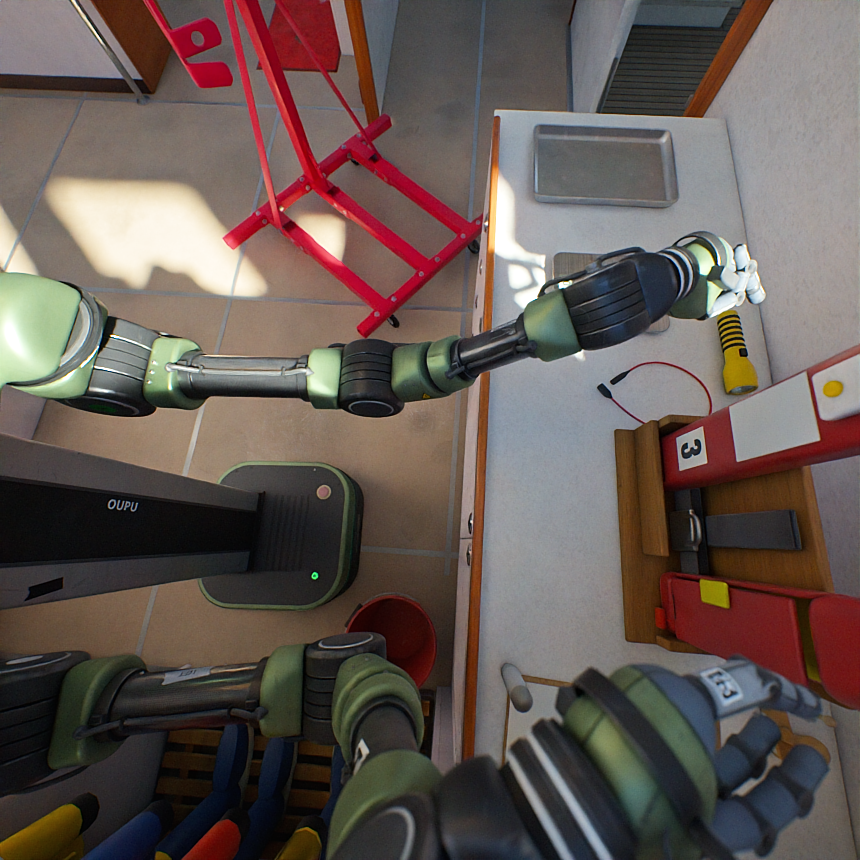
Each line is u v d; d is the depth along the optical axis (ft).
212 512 3.280
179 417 5.289
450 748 3.079
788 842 1.656
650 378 2.261
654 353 2.306
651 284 1.265
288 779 3.837
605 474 2.107
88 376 1.550
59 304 1.410
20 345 1.304
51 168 6.561
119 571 2.364
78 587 2.103
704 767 0.548
